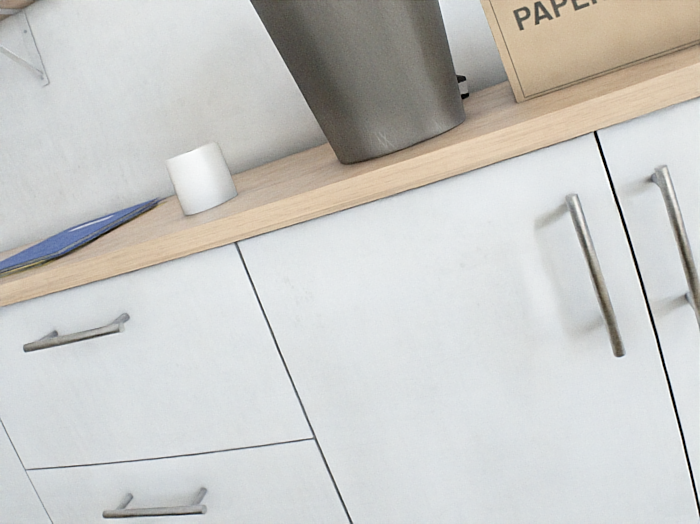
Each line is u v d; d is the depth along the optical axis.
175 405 0.735
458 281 0.610
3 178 1.360
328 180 0.652
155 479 0.765
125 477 0.780
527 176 0.576
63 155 1.299
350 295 0.646
